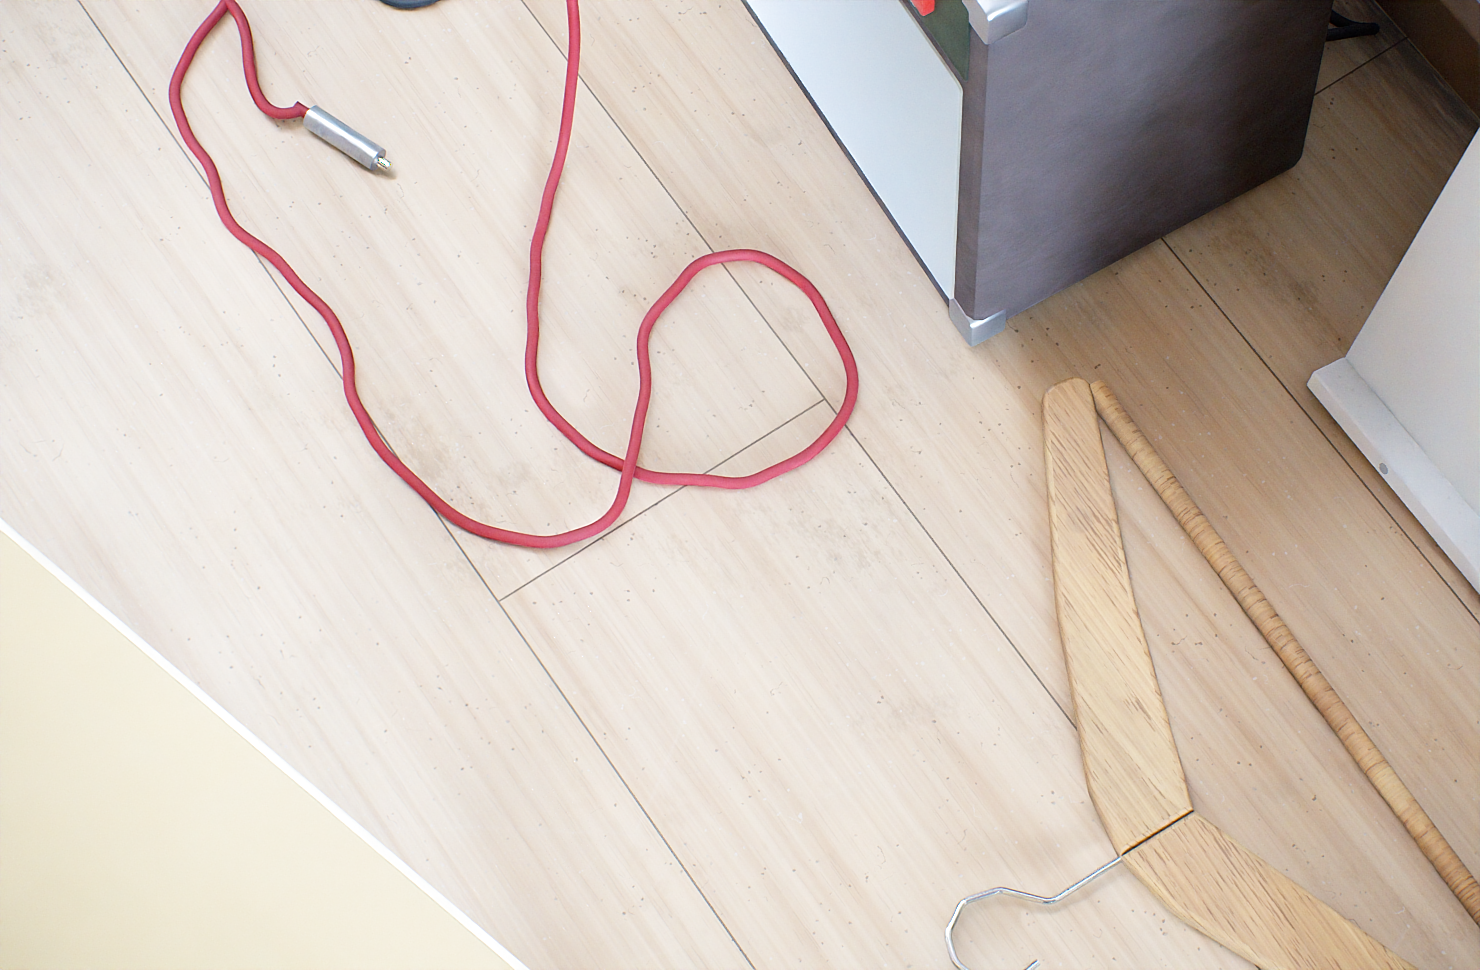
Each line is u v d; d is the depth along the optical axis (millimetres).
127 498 1841
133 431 1857
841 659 1802
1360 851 1758
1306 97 1842
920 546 1829
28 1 1971
